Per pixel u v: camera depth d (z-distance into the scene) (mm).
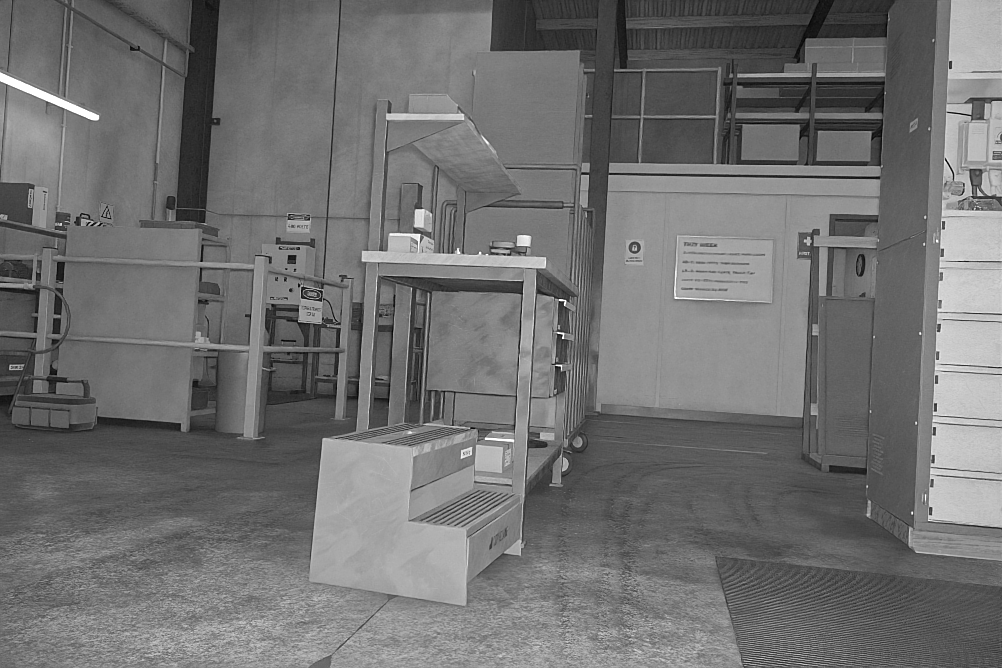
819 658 1607
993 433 2621
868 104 8254
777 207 7564
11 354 6077
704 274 7657
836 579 2210
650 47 11629
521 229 4107
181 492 2924
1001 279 2594
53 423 4337
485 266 2445
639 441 5503
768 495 3586
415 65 8276
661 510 3099
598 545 2482
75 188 6923
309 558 2154
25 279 5460
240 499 2860
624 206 7830
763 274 7556
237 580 1929
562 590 1997
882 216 3210
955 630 1829
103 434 4337
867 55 7819
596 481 3703
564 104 4148
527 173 4138
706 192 7674
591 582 2080
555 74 4177
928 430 2651
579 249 3905
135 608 1698
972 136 2873
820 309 4932
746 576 2187
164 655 1464
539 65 4199
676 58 11628
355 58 8401
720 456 4918
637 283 7783
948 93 2872
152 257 4723
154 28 7791
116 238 4771
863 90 7845
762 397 7532
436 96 2526
